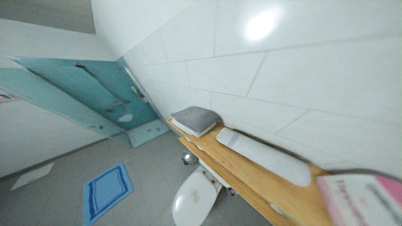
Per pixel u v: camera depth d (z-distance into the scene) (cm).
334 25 11.0
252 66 19.6
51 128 126.0
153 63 51.8
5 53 83.2
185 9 21.5
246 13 15.3
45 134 124.8
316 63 13.7
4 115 97.4
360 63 11.4
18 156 118.0
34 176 122.0
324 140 19.2
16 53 86.5
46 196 103.6
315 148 21.5
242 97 26.2
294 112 19.7
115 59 129.3
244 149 23.3
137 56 61.8
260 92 21.9
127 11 38.5
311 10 11.4
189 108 42.4
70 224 84.5
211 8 18.0
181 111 39.5
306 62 14.2
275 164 19.4
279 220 30.7
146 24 35.5
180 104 64.3
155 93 93.5
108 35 78.8
